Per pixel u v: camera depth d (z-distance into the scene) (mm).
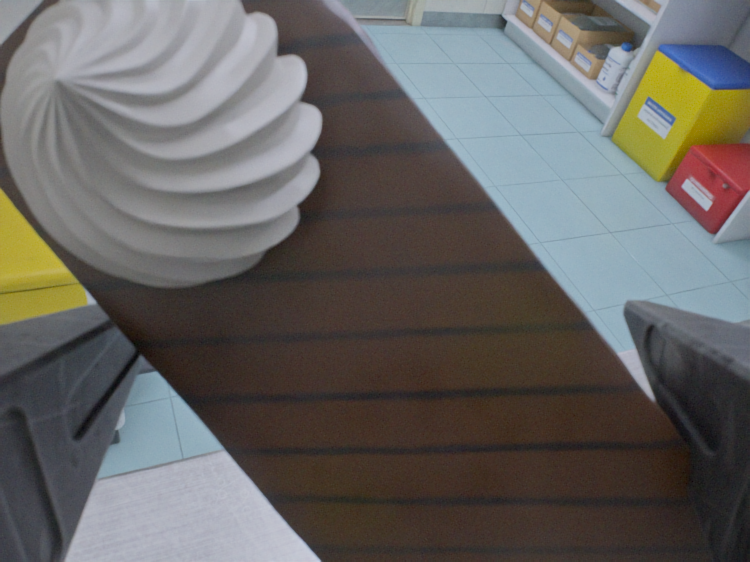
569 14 2932
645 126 2370
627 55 2511
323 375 84
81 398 81
